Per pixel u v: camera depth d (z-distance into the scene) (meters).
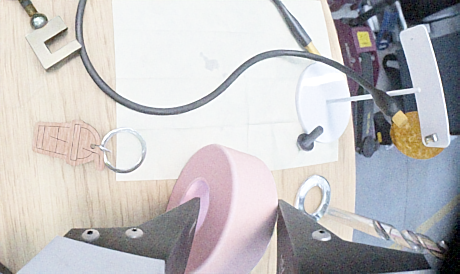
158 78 0.157
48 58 0.158
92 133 0.153
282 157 0.137
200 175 0.119
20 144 0.164
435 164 0.643
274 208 0.080
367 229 0.083
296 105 0.138
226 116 0.147
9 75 0.171
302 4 0.146
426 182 0.650
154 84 0.157
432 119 0.053
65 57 0.157
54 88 0.166
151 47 0.160
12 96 0.169
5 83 0.171
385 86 0.810
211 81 0.151
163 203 0.147
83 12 0.166
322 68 0.135
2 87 0.171
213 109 0.149
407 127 0.069
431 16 0.596
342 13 0.906
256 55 0.145
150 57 0.159
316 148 0.133
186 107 0.147
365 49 0.728
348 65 0.794
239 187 0.086
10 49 0.173
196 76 0.153
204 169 0.117
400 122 0.068
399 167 0.729
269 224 0.077
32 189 0.160
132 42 0.162
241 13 0.153
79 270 0.065
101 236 0.081
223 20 0.155
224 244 0.079
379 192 0.746
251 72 0.148
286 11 0.142
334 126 0.128
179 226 0.081
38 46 0.161
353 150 0.126
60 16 0.171
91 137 0.152
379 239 0.698
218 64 0.152
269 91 0.144
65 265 0.068
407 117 0.069
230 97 0.148
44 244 0.154
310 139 0.124
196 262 0.088
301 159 0.134
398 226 0.672
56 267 0.068
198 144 0.148
